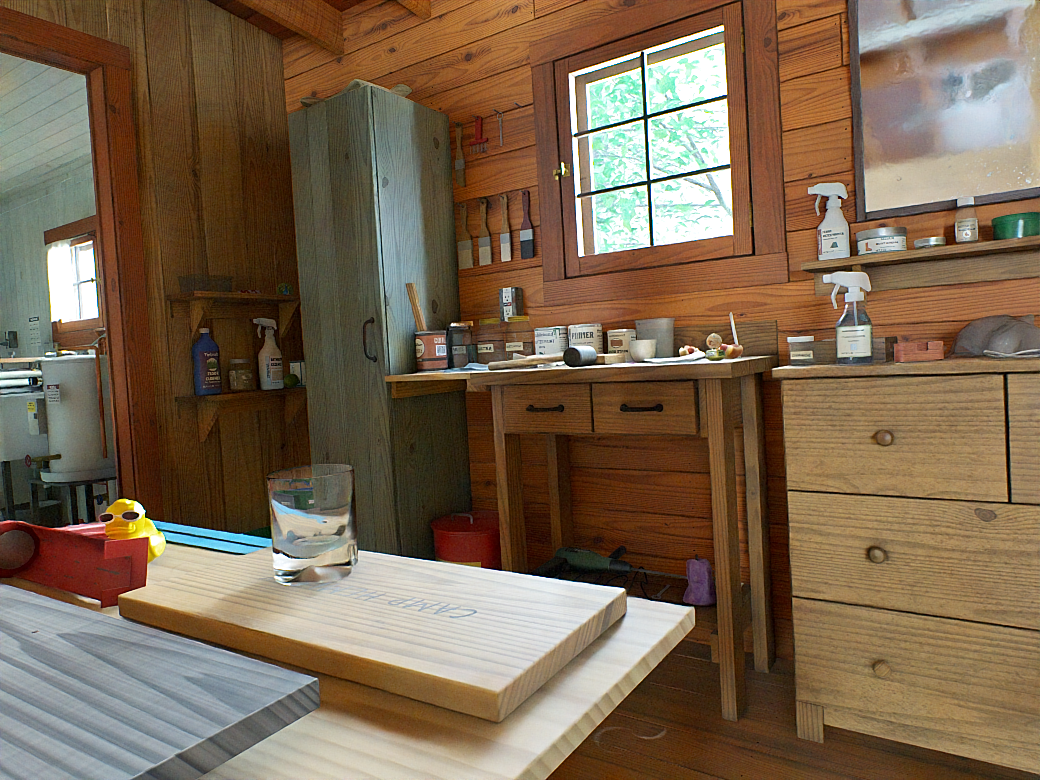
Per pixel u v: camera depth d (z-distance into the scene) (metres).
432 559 2.447
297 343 3.111
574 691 0.437
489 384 2.011
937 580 1.431
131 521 0.762
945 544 1.420
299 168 2.460
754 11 1.952
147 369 2.535
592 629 0.507
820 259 1.837
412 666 0.442
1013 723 1.374
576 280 2.318
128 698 0.386
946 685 1.434
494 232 2.513
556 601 0.541
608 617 0.531
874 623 1.502
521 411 1.982
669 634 0.519
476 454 2.620
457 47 2.557
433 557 2.452
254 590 0.608
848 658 1.536
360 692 0.452
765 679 1.917
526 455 2.494
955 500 1.409
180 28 2.697
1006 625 1.378
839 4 1.849
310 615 0.540
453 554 2.224
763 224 1.974
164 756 0.326
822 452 1.539
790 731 1.657
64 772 0.317
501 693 0.405
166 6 2.653
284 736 0.404
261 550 0.738
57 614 0.532
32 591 0.711
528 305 2.451
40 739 0.348
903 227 1.723
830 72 1.871
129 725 0.356
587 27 2.239
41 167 4.155
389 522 2.319
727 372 1.625
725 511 1.693
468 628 0.498
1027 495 1.339
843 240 1.799
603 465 2.324
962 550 1.404
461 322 2.371
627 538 2.291
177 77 2.681
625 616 0.553
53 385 3.497
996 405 1.357
